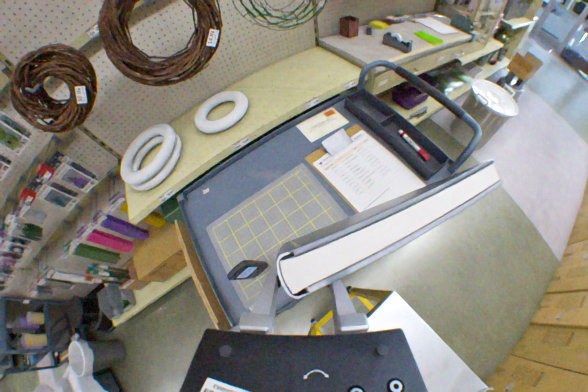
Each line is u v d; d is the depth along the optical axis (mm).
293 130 674
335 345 86
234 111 717
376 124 595
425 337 369
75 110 338
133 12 398
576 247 899
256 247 526
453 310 1078
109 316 1111
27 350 551
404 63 823
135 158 715
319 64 855
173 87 714
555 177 1284
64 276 719
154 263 1054
